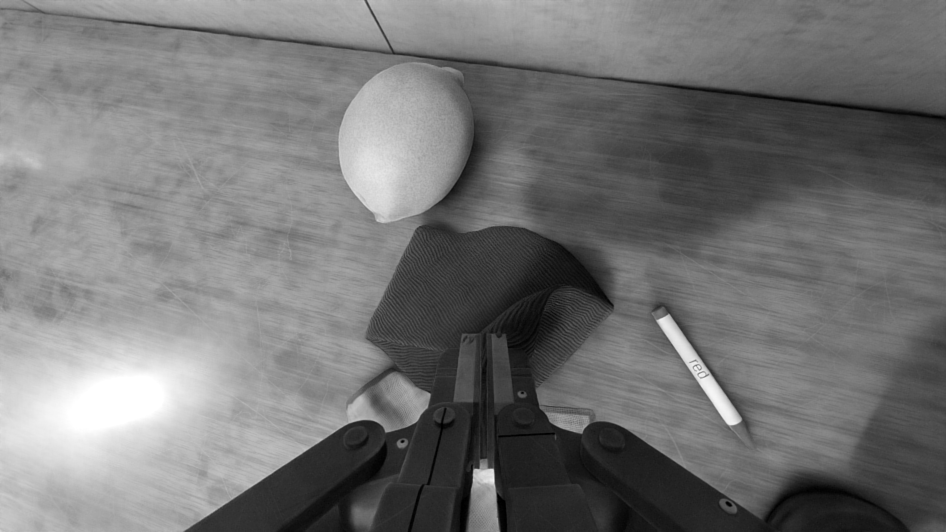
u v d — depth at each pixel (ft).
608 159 0.740
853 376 0.631
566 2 0.609
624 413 0.677
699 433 0.654
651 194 0.719
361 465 0.216
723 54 0.643
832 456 0.621
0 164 0.976
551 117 0.769
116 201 0.906
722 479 0.640
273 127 0.866
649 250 0.706
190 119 0.904
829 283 0.654
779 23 0.560
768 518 0.623
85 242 0.904
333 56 0.866
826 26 0.547
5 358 0.895
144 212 0.889
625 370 0.686
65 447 0.840
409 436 0.259
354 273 0.789
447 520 0.167
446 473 0.210
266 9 0.805
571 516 0.169
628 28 0.634
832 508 0.570
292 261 0.815
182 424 0.804
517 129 0.776
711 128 0.718
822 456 0.623
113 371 0.846
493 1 0.642
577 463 0.236
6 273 0.928
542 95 0.778
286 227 0.827
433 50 0.816
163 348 0.835
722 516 0.185
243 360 0.802
